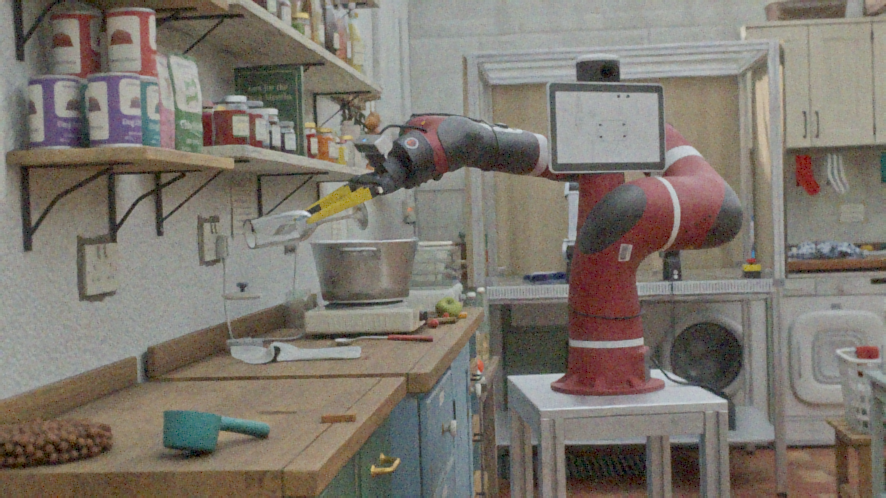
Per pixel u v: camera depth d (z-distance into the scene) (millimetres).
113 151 1842
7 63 1878
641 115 2319
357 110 4570
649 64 6694
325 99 4372
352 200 2200
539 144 2583
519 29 6754
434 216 6810
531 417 2209
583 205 2292
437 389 2551
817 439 6097
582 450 6233
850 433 4508
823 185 6611
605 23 6708
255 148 2480
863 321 6020
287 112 3024
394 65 6189
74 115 1878
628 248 2209
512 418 2490
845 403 4683
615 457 6000
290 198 3771
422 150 2248
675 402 2118
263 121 2593
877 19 6253
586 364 2266
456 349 2944
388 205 5832
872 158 6584
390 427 2387
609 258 2215
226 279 3040
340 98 4502
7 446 1545
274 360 2640
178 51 2716
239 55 3141
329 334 3185
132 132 1867
